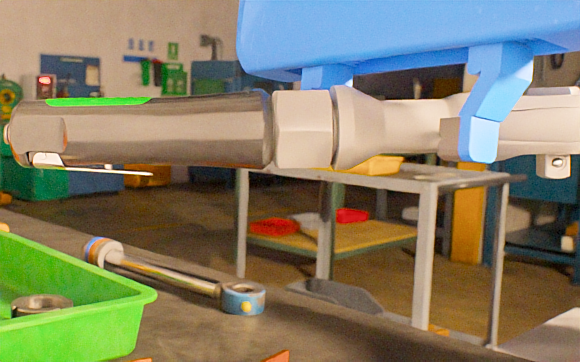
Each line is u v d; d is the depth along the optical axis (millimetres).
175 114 298
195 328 641
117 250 820
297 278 4139
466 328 3319
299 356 580
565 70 5320
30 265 720
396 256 4804
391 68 332
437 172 2517
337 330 648
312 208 6773
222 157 300
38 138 302
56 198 6533
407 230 4568
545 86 4957
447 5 275
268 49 362
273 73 372
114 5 7510
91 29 7340
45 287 693
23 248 735
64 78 7138
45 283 693
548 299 3859
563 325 885
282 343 609
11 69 6766
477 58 270
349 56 317
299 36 343
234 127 294
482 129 274
